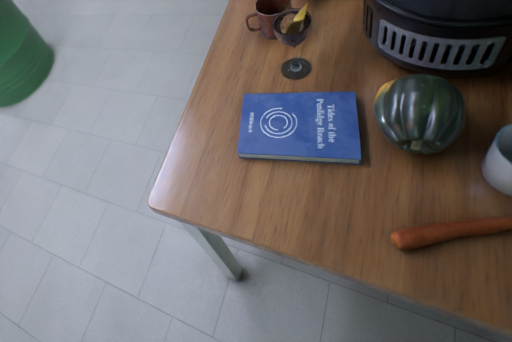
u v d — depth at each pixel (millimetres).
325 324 1109
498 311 480
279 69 849
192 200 747
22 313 1533
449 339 985
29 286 1595
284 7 902
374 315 1075
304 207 651
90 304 1439
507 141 554
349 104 707
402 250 558
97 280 1486
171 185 787
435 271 528
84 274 1524
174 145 845
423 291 521
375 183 627
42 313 1498
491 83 645
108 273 1485
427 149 589
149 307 1344
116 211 1641
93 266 1529
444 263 529
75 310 1449
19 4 3283
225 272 1226
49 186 1887
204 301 1281
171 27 2235
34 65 2360
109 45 2381
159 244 1471
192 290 1319
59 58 2526
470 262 519
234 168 751
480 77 658
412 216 578
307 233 625
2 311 1576
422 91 573
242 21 989
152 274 1411
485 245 523
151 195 793
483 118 618
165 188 789
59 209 1775
